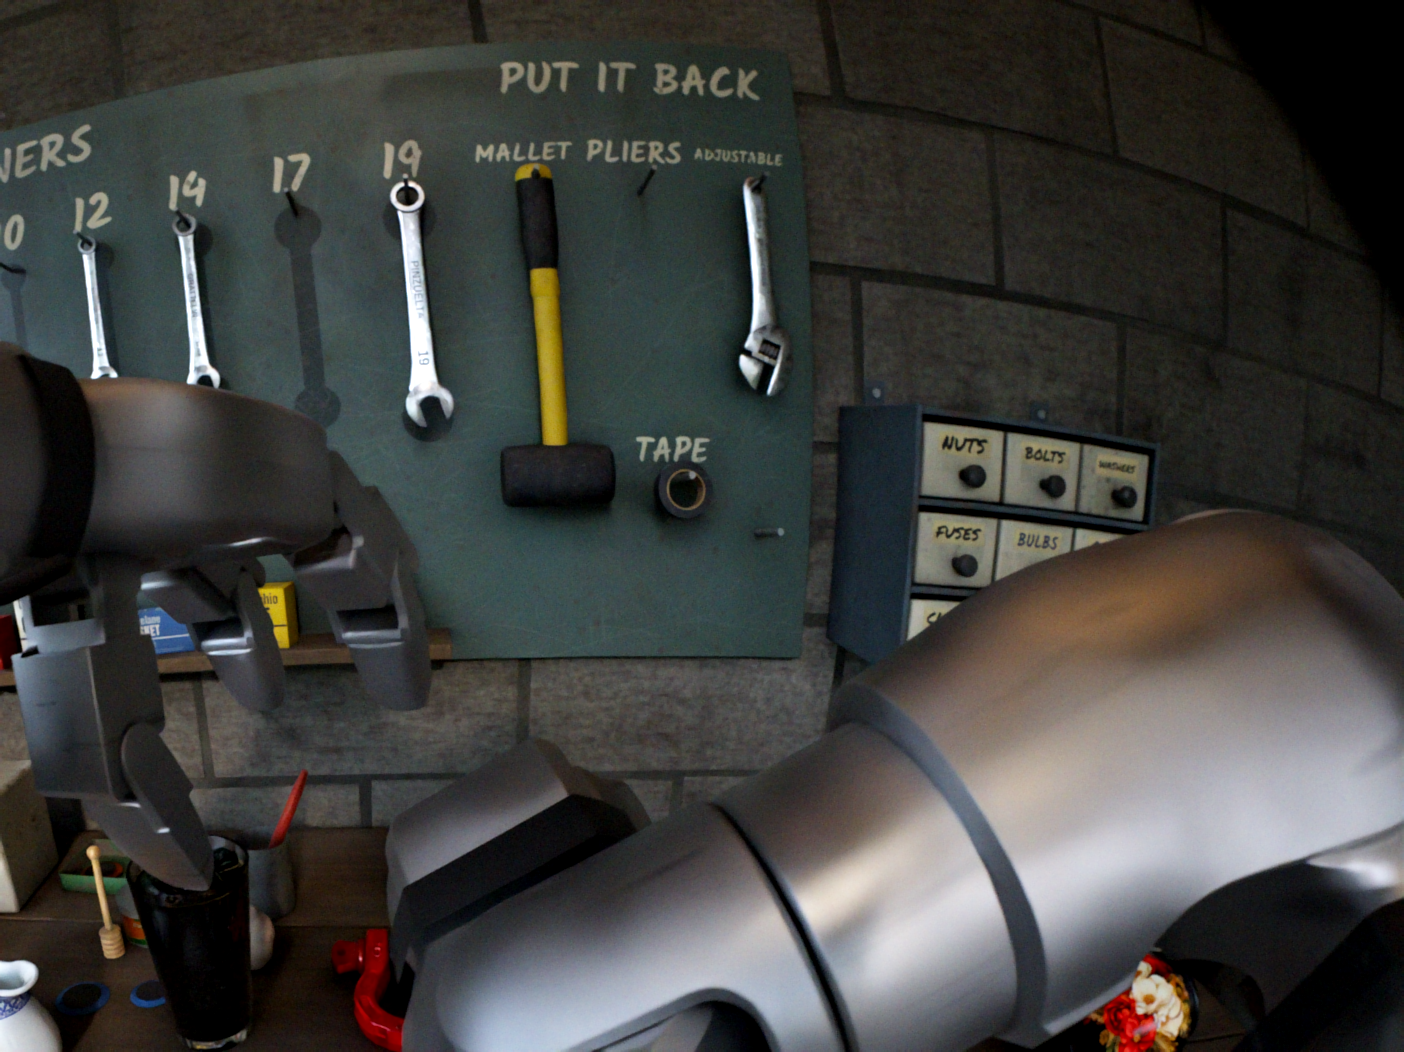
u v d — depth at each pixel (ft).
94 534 0.514
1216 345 1.444
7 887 2.663
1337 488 1.405
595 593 2.473
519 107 1.829
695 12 1.574
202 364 2.302
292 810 2.392
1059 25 1.147
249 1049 1.973
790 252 1.832
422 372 2.177
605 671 2.635
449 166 1.965
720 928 0.337
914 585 1.836
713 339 2.025
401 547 0.761
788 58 1.565
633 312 2.051
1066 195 1.449
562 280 2.057
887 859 0.303
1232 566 0.218
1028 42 1.231
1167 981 1.134
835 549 2.232
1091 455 1.497
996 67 1.327
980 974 0.283
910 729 0.311
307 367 2.345
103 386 0.494
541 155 1.888
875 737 0.339
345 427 2.410
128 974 2.325
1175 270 1.393
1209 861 0.213
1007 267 1.649
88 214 2.225
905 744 0.316
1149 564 0.253
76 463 0.454
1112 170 1.332
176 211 2.039
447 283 2.138
